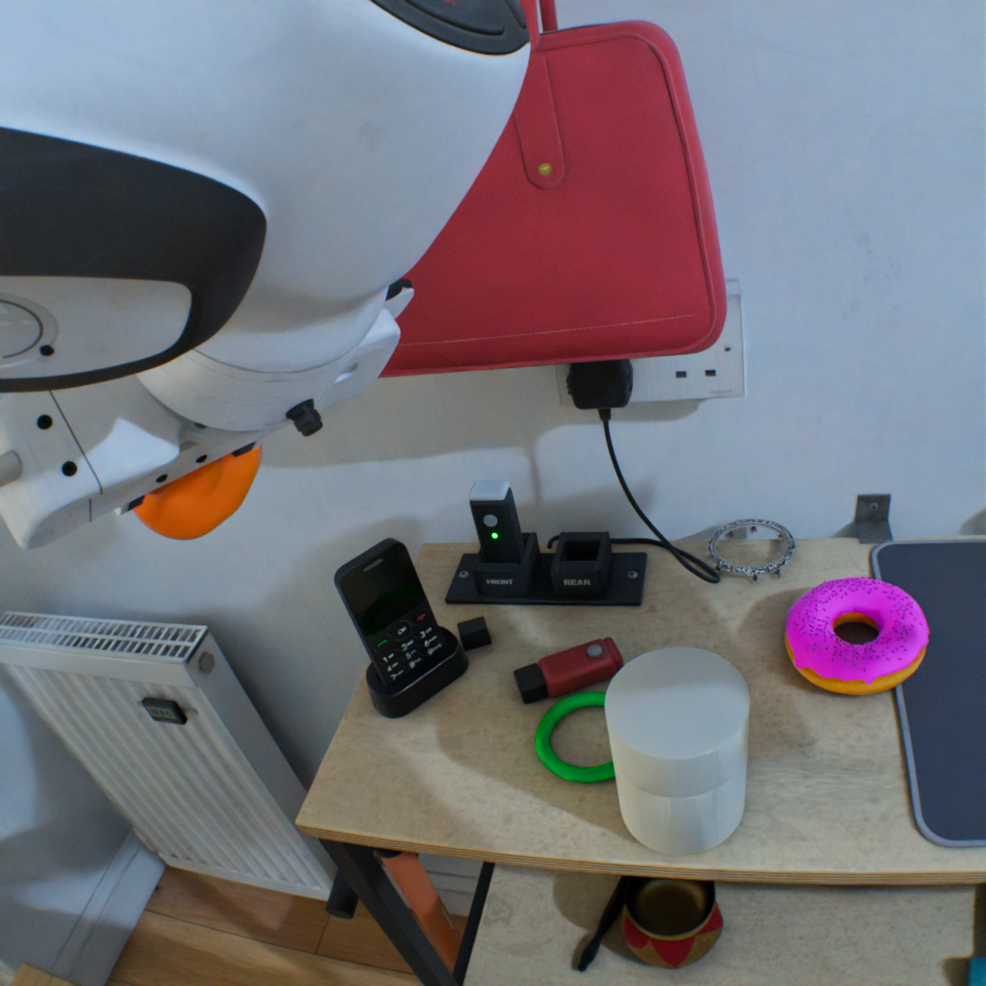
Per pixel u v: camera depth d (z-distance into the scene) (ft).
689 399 1.949
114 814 4.571
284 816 3.453
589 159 1.360
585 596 2.125
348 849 1.782
